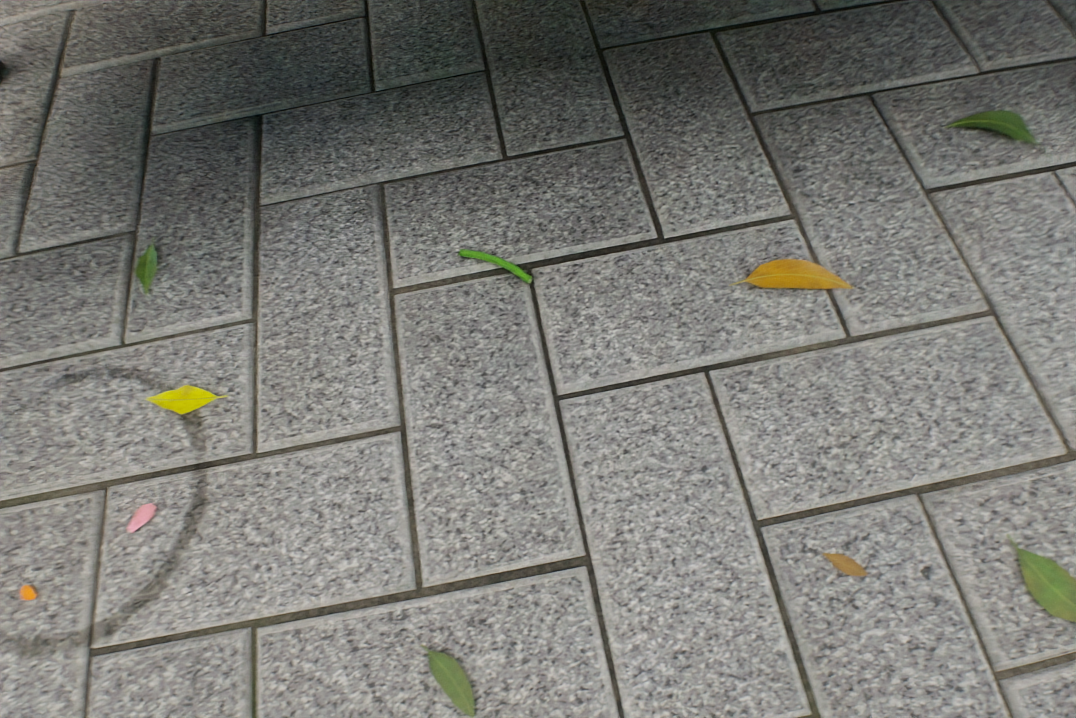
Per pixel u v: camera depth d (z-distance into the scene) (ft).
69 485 1.308
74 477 1.306
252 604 1.175
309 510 1.245
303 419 1.328
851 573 1.123
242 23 1.900
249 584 1.191
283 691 1.109
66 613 1.188
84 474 1.307
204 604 1.181
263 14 1.935
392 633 1.141
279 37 1.857
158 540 1.238
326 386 1.357
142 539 1.241
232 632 1.161
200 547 1.227
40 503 1.291
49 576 1.221
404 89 1.728
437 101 1.699
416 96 1.712
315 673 1.119
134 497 1.278
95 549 1.249
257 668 1.132
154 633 1.167
